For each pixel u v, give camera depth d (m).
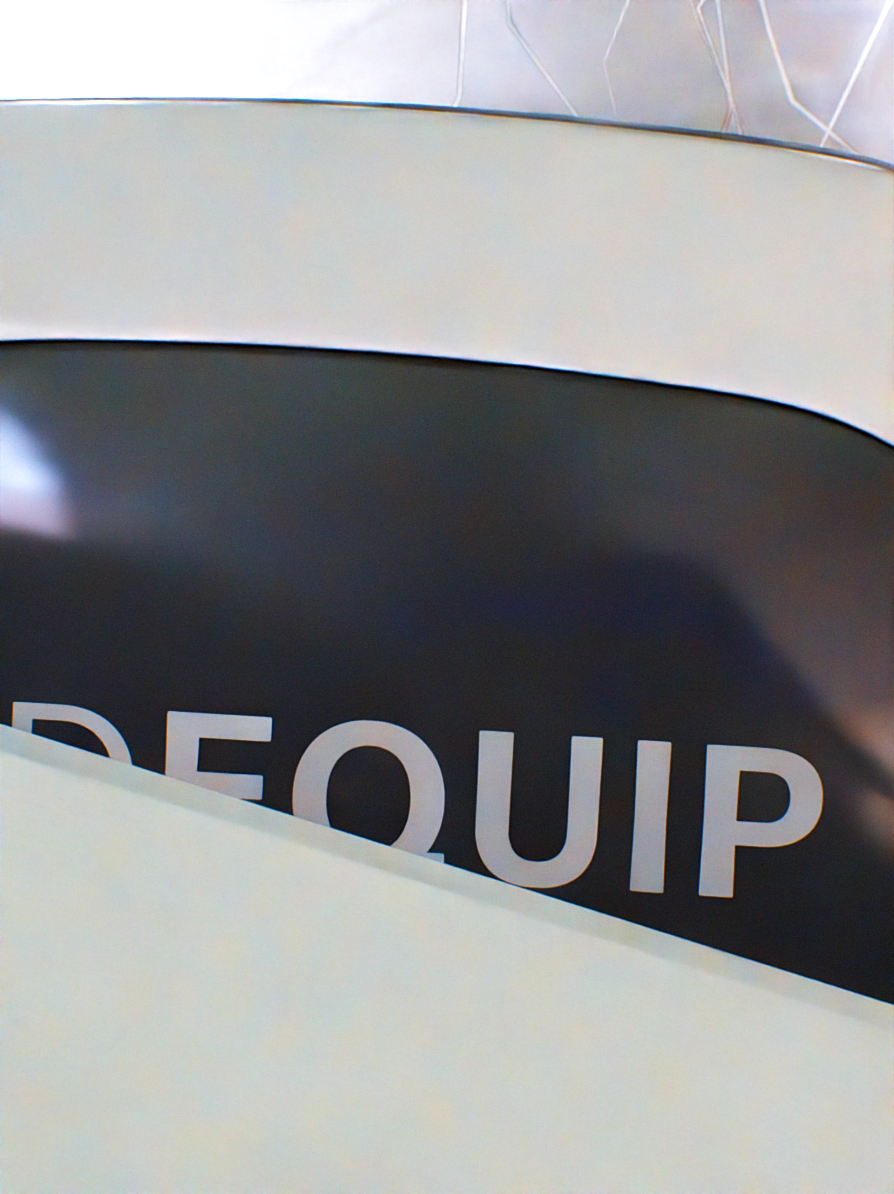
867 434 0.105
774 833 0.106
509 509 0.106
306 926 0.071
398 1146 0.062
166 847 0.073
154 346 0.107
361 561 0.107
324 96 0.163
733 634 0.106
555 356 0.106
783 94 0.161
